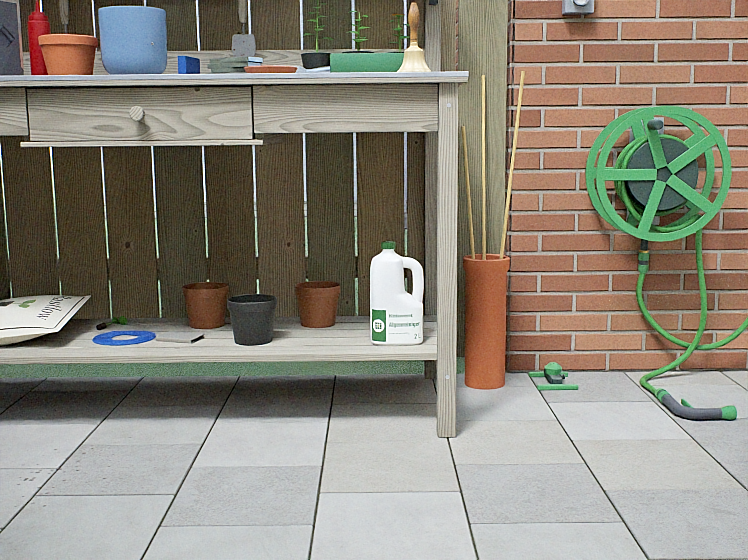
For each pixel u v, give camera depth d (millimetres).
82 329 2467
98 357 2170
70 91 2015
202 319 2449
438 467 1956
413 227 2642
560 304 2682
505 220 2485
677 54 2560
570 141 2601
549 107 2589
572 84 2578
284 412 2351
